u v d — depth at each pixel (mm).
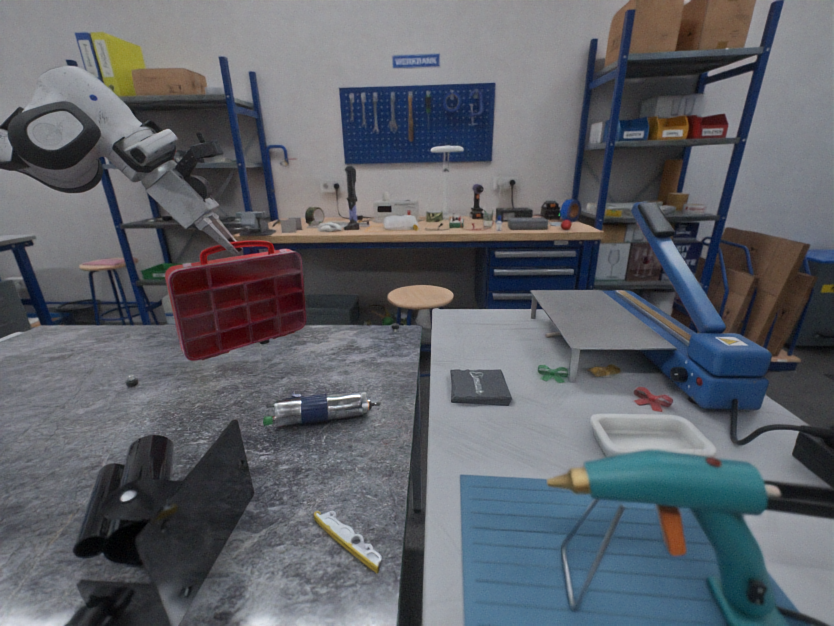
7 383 972
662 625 352
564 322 814
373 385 924
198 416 824
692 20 2073
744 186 2642
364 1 2396
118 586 422
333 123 2638
